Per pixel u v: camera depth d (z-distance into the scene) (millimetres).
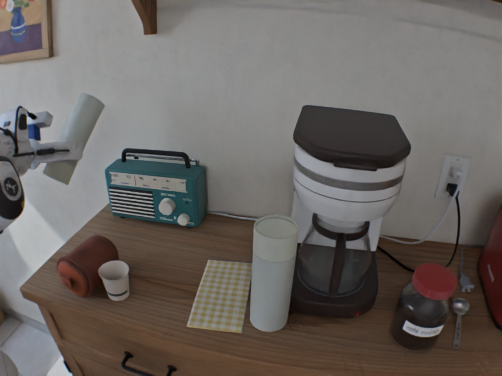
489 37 640
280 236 546
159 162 912
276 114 842
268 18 747
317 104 809
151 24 778
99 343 714
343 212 545
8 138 546
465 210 828
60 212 1155
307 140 540
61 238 1213
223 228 921
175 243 856
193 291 713
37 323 1561
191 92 864
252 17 754
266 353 581
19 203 512
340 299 643
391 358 562
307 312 652
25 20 848
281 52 776
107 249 702
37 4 819
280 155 884
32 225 1231
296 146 578
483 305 659
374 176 512
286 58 779
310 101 810
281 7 730
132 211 913
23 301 1519
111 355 725
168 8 781
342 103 795
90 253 666
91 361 756
